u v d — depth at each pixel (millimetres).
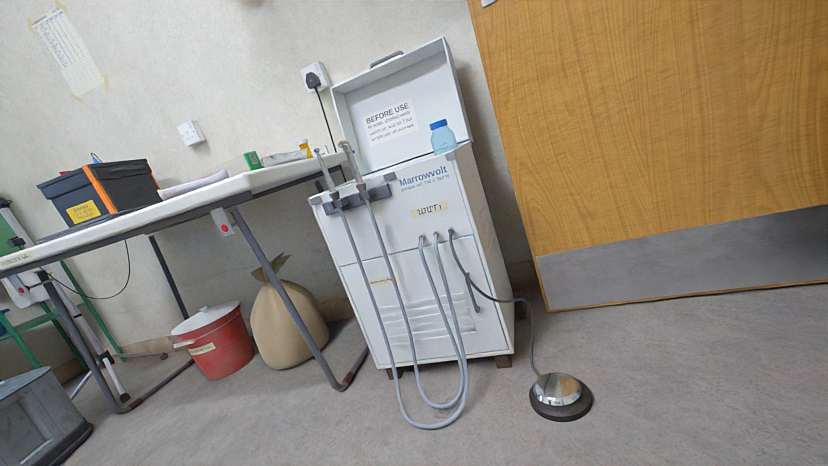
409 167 877
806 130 858
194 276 1888
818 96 836
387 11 1243
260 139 1529
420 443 852
